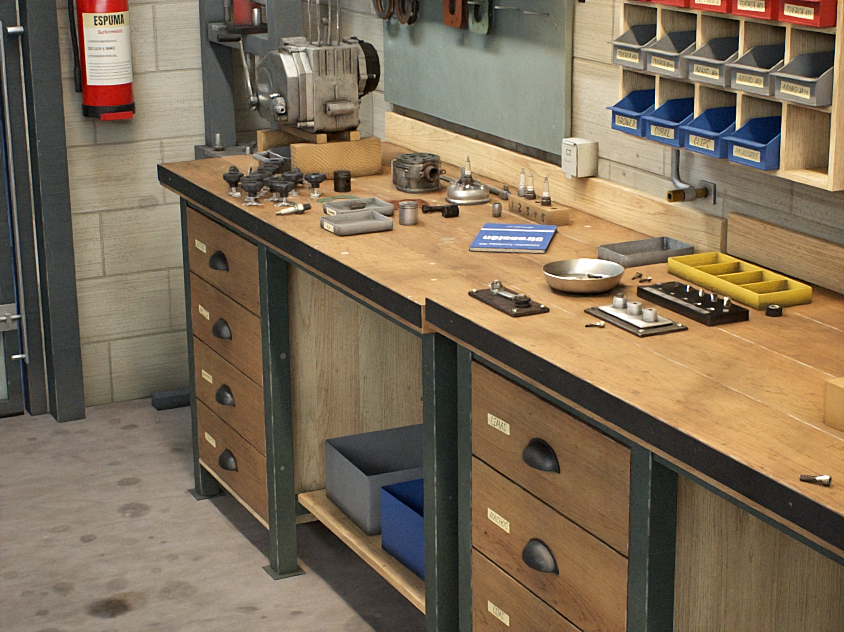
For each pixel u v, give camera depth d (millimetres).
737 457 2138
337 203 3652
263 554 4054
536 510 2726
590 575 2594
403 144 4384
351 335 3918
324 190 3874
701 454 2198
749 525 2575
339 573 3945
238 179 3806
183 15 4951
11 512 4327
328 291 3863
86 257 5000
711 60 2820
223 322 4030
